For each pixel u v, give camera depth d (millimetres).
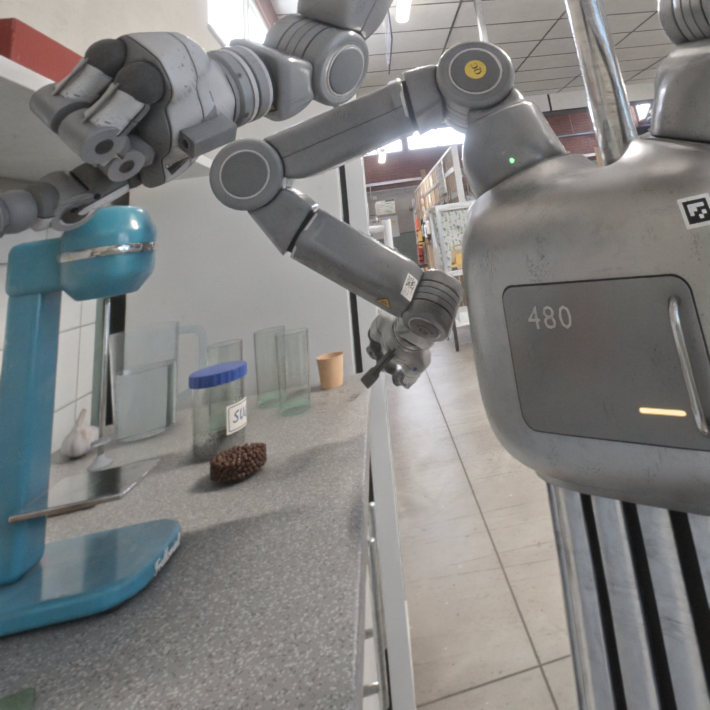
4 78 497
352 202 1321
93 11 1267
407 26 4990
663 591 422
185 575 499
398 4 4321
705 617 419
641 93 9017
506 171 613
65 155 816
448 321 651
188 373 1153
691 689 399
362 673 389
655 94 553
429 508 2272
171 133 305
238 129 1335
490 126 641
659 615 421
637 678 423
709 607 401
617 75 653
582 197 485
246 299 1216
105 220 573
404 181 15904
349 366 1205
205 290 1209
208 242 1242
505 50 6152
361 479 641
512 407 486
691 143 481
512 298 496
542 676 1359
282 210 660
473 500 2280
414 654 1496
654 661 423
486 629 1545
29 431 527
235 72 345
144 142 304
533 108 666
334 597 433
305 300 1234
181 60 299
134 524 572
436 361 4807
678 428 395
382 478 1147
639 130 1518
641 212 440
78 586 471
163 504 660
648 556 432
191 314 1190
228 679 366
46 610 451
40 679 395
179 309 1189
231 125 325
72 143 267
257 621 420
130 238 579
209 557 523
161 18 1712
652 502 431
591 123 17508
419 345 699
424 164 16212
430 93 692
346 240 672
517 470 2487
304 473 685
